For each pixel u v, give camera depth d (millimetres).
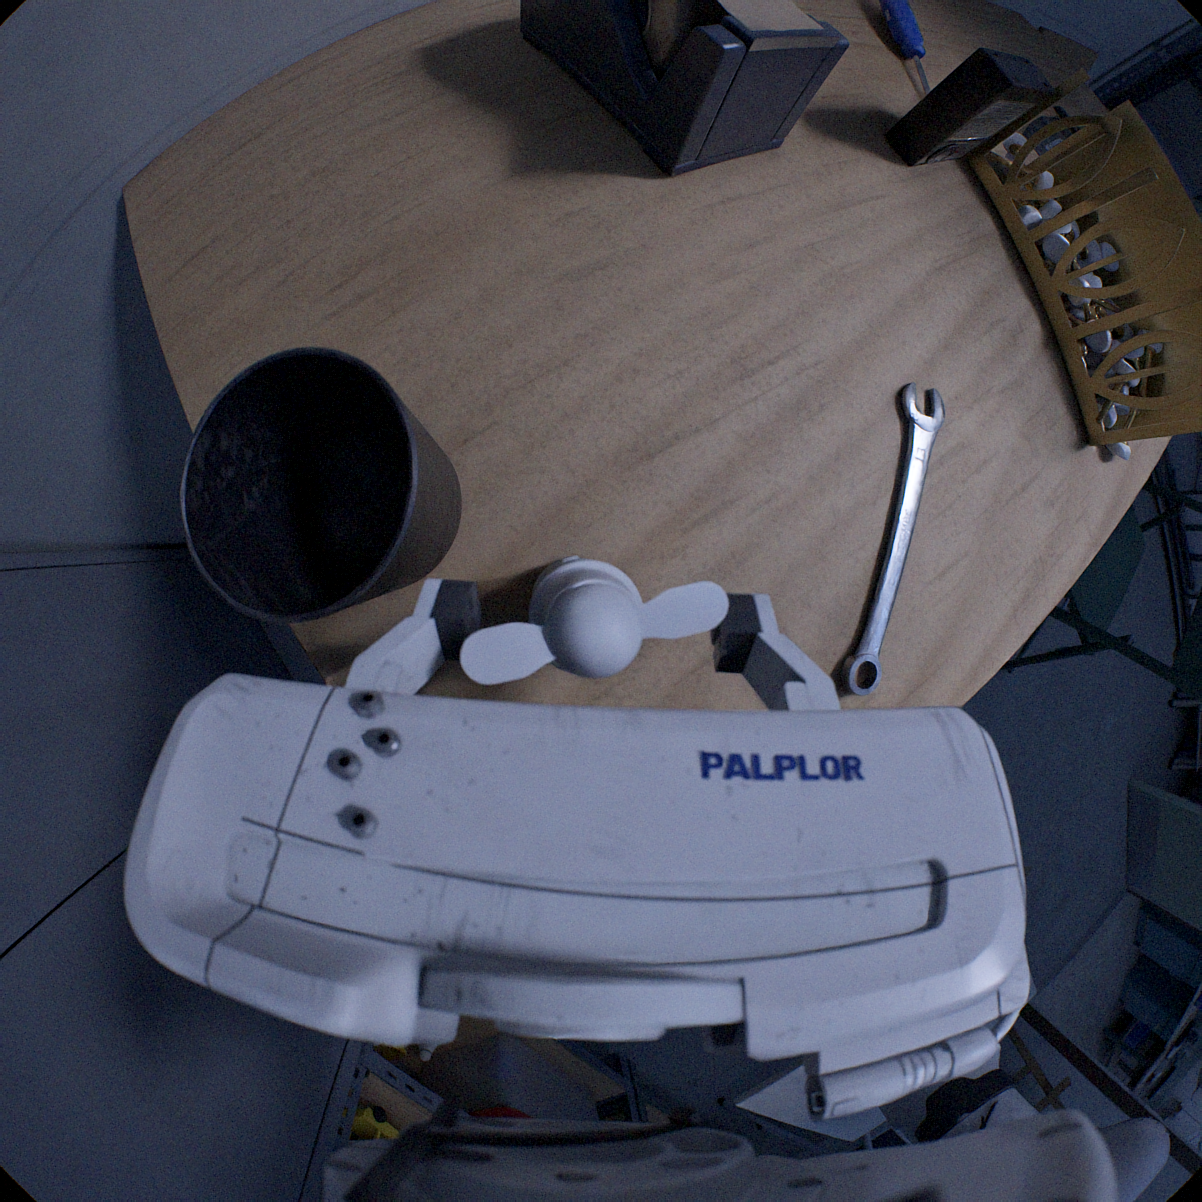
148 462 524
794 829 92
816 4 219
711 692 249
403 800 93
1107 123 110
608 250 226
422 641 138
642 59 171
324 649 227
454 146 211
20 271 157
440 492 171
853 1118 395
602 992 61
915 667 262
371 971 66
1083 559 276
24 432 284
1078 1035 1685
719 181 229
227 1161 186
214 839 81
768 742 106
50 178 120
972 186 246
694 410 238
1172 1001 1157
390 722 105
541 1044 950
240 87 181
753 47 126
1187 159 406
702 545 243
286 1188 206
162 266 195
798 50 133
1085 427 266
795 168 232
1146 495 1247
